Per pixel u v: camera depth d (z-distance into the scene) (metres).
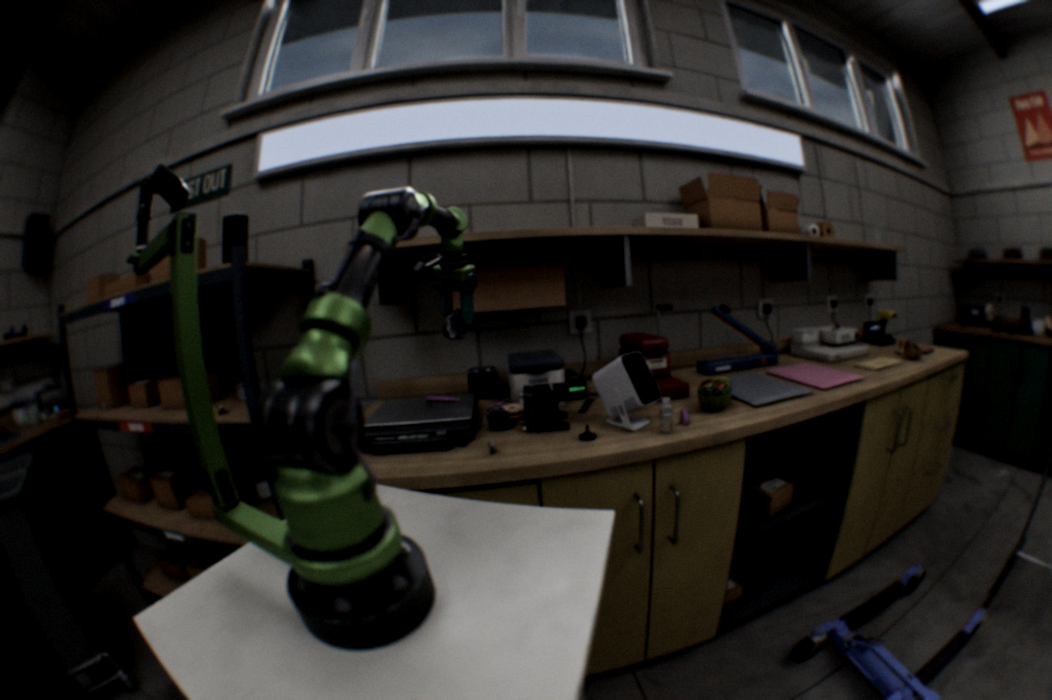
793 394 0.979
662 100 1.362
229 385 1.117
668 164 1.427
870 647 0.626
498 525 0.488
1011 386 1.310
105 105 0.617
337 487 0.271
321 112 1.074
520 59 1.195
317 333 0.308
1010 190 1.383
